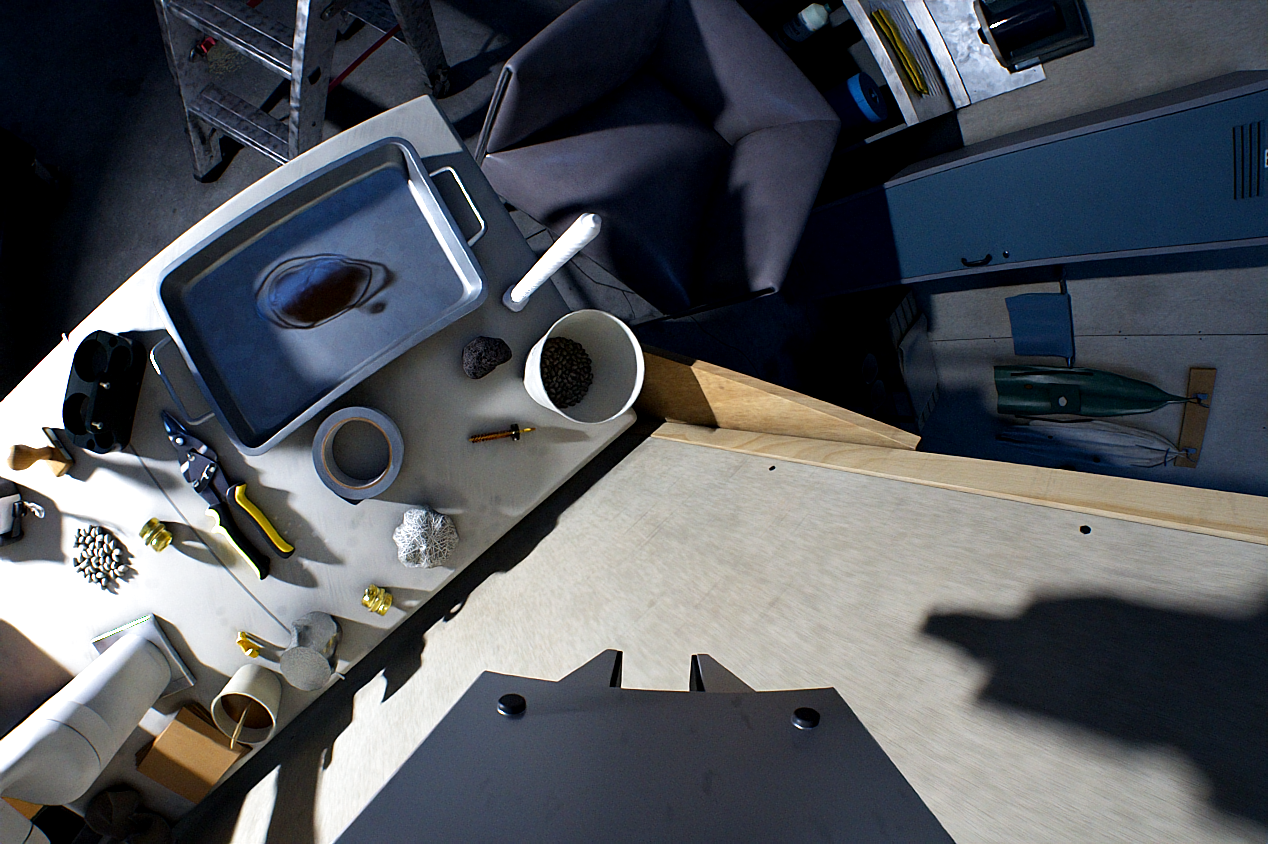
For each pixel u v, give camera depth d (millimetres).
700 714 78
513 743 63
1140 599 124
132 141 532
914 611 218
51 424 221
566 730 70
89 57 387
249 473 380
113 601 269
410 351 476
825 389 1881
